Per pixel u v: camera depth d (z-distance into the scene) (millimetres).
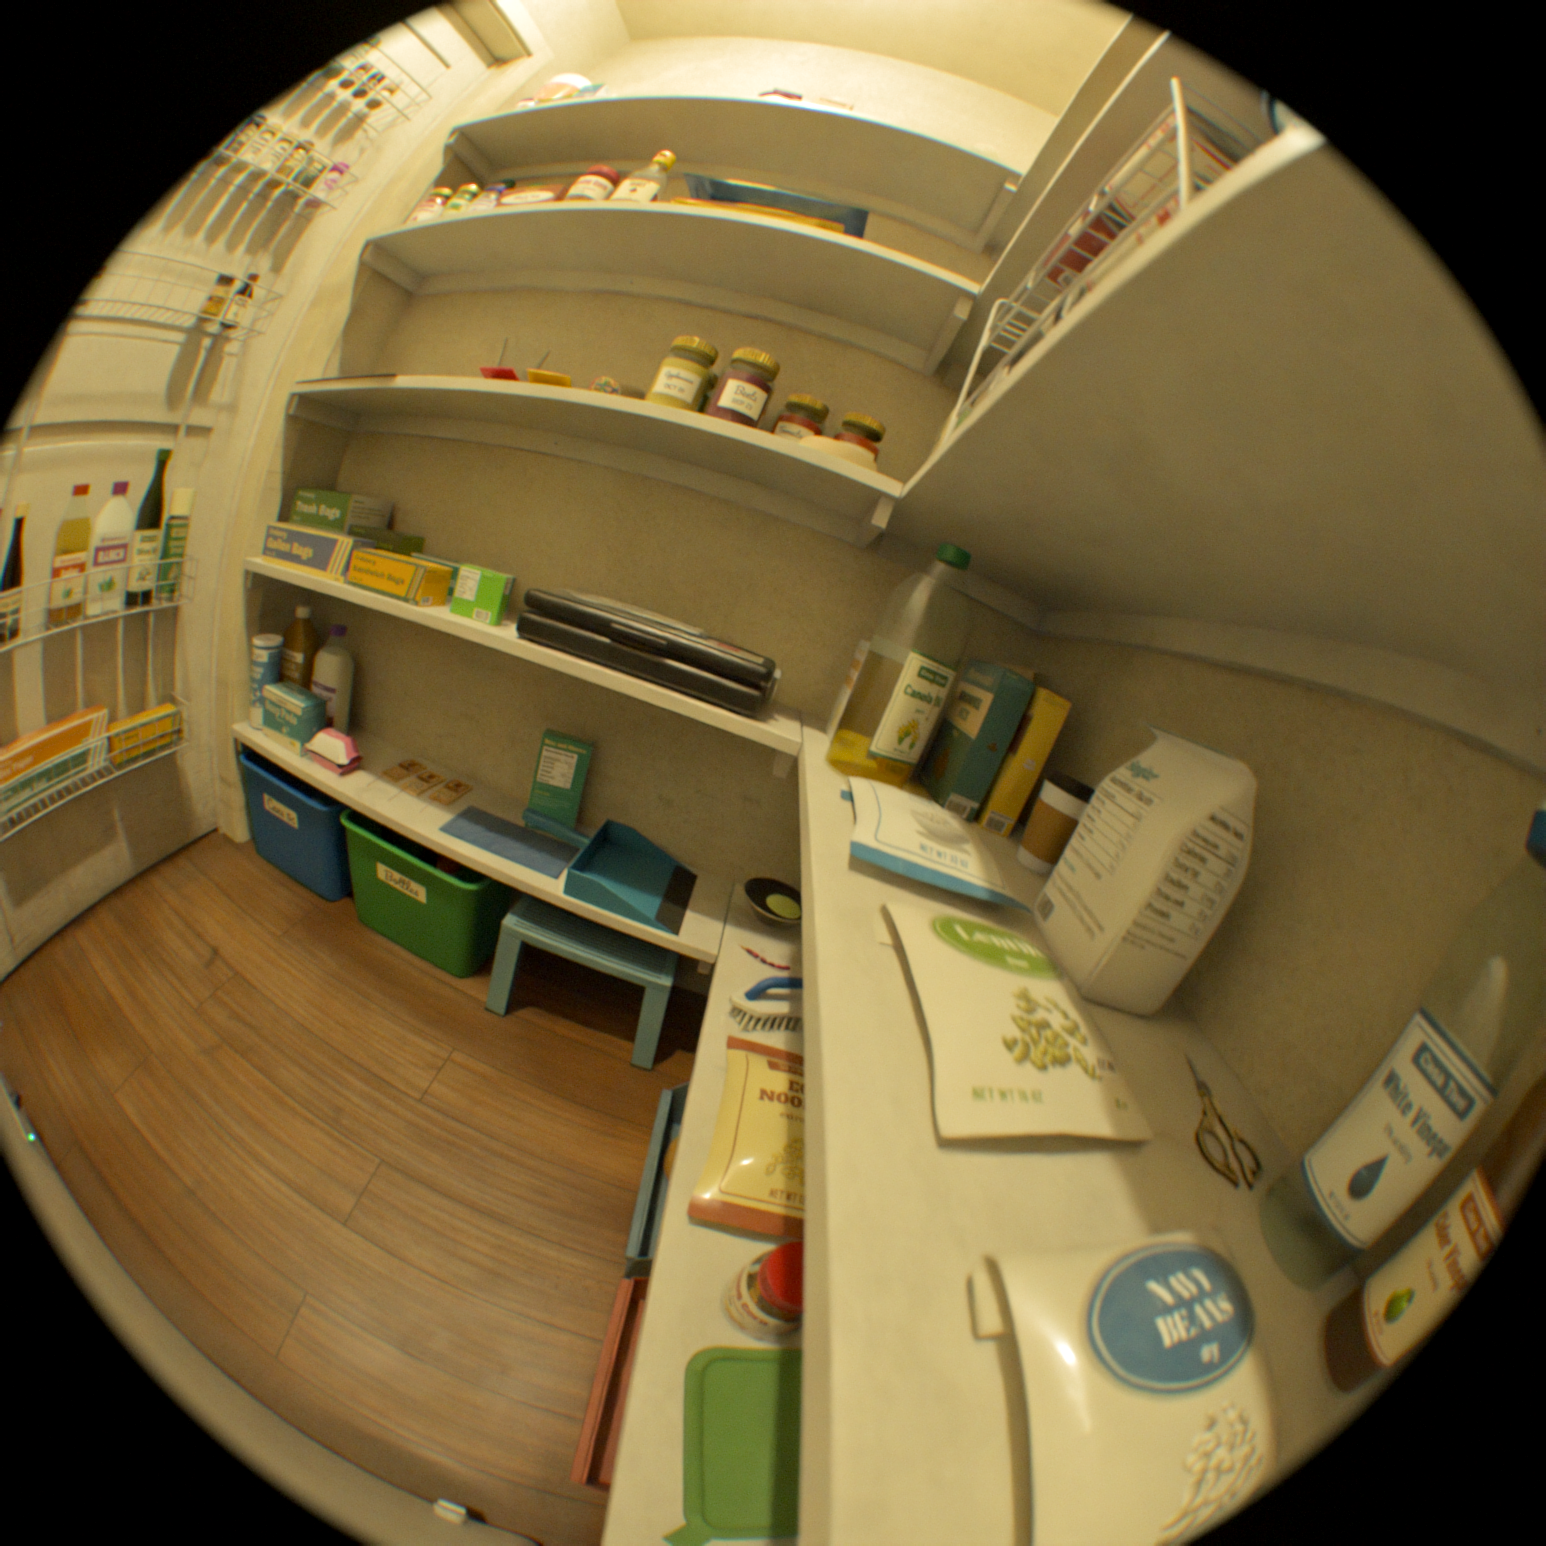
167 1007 392
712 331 672
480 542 804
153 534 334
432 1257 386
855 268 485
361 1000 685
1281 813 291
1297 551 189
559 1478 165
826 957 253
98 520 199
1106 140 109
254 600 649
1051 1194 143
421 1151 519
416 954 845
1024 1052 191
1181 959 271
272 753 700
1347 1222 67
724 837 974
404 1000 739
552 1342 353
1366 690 203
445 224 386
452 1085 647
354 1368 177
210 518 490
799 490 708
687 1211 367
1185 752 306
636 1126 734
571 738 858
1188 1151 171
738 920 883
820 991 226
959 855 388
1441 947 113
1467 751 113
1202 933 264
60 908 257
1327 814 242
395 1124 532
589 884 754
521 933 772
